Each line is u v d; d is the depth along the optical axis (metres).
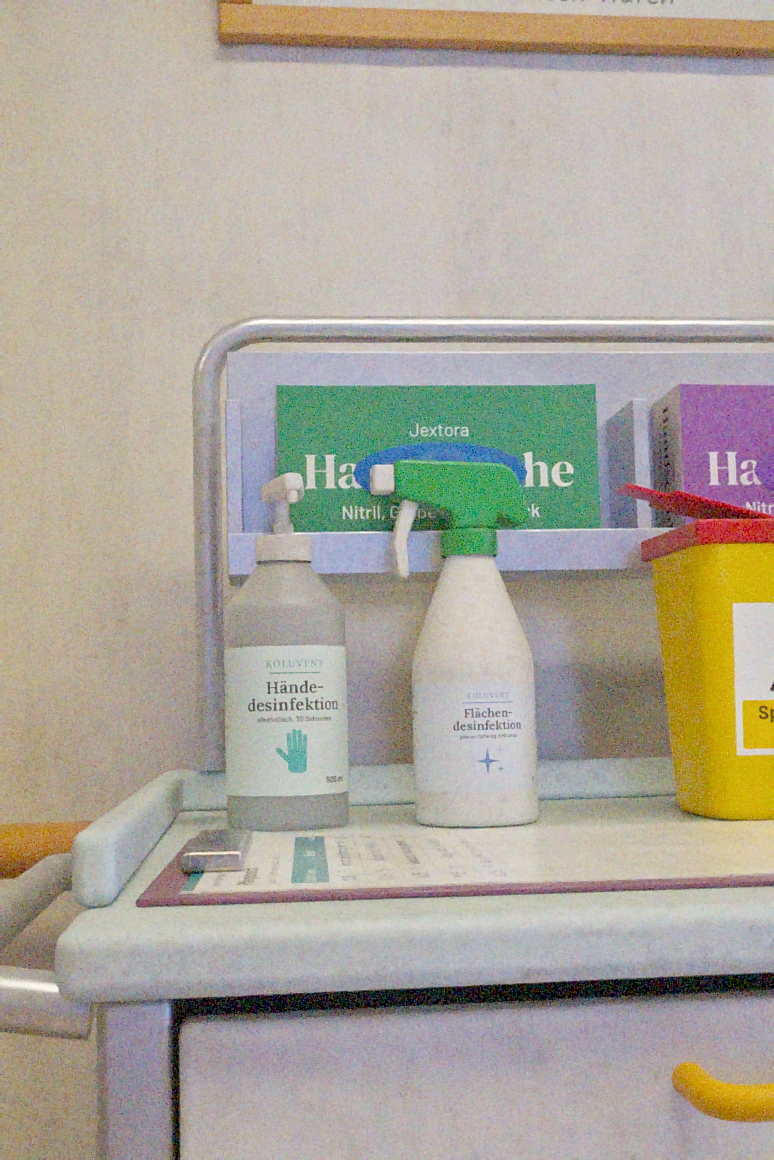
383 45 1.156
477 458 0.879
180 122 1.139
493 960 0.463
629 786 0.980
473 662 0.781
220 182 1.138
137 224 1.127
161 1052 0.465
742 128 1.192
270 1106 0.465
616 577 0.966
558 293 1.161
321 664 0.796
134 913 0.484
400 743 1.114
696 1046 0.480
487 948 0.463
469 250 1.156
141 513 1.107
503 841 0.661
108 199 1.127
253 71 1.149
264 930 0.459
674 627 0.826
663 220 1.177
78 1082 1.064
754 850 0.597
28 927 1.070
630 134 1.180
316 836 0.708
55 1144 1.059
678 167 1.182
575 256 1.166
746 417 0.930
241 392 0.967
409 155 1.157
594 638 1.139
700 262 1.177
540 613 1.136
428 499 0.808
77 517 1.102
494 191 1.163
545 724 1.128
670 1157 0.476
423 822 0.793
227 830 0.655
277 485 0.803
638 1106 0.476
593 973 0.467
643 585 1.147
